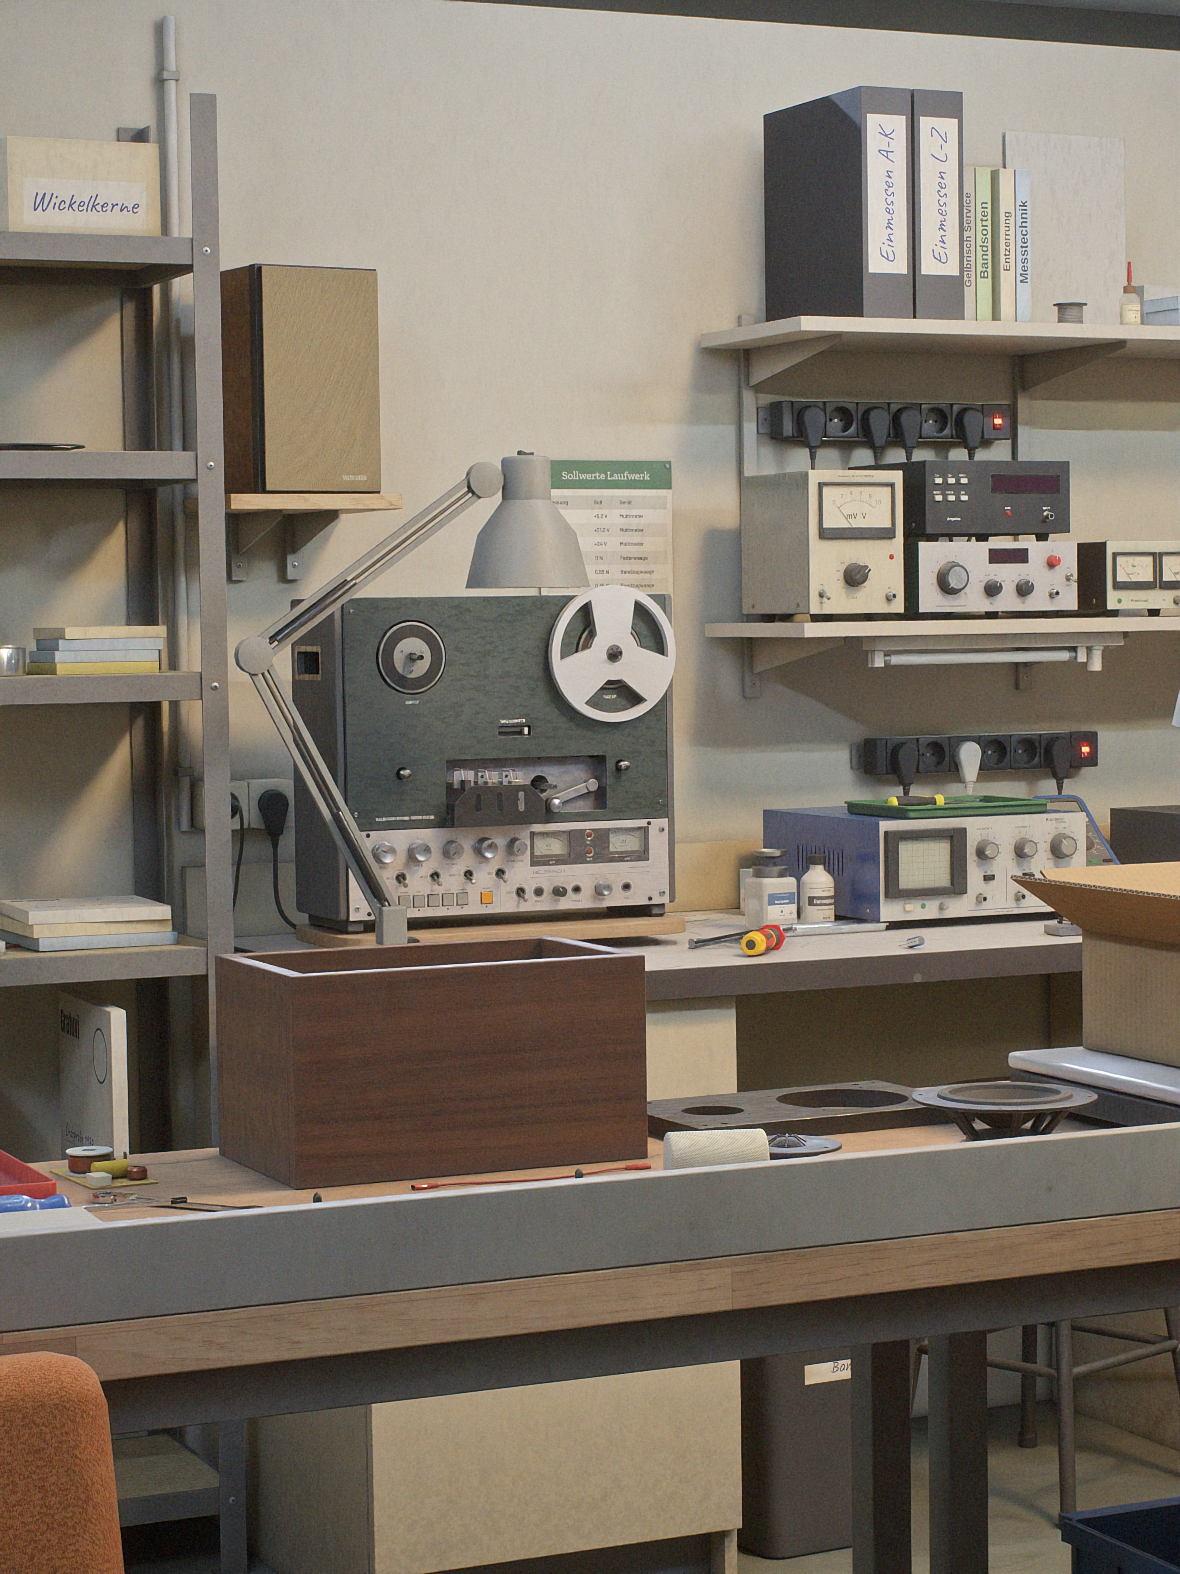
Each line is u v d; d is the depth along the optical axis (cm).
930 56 494.5
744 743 486.6
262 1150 260.0
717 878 483.5
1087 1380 503.3
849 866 454.5
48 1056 444.8
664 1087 408.3
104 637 417.8
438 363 463.8
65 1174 260.7
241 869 452.9
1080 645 477.1
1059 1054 284.8
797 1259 226.9
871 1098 290.3
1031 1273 234.9
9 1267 203.8
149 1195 251.6
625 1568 415.6
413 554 463.6
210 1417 211.8
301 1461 417.3
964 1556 296.5
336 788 390.0
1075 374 507.6
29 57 437.7
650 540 478.2
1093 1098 256.8
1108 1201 237.3
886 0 784.9
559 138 470.0
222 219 449.8
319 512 444.6
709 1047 410.6
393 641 418.8
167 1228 208.0
